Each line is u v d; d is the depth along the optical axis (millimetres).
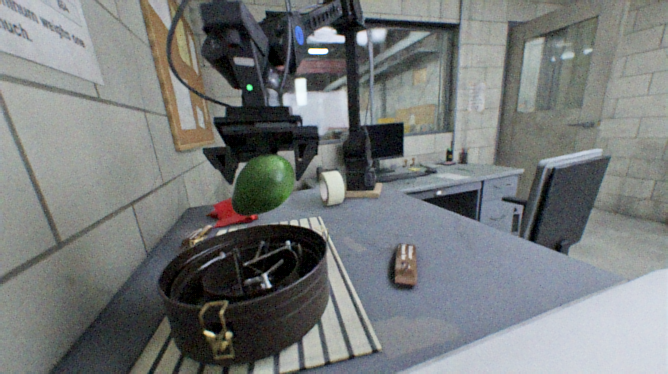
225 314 227
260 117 287
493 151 2736
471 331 274
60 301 297
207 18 203
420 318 297
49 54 338
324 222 627
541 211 857
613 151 2601
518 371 176
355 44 720
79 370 263
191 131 1075
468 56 2347
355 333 278
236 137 311
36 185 289
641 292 243
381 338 274
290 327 255
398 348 260
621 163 2558
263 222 661
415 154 2415
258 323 236
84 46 420
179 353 270
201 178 1171
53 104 334
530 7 2443
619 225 2361
